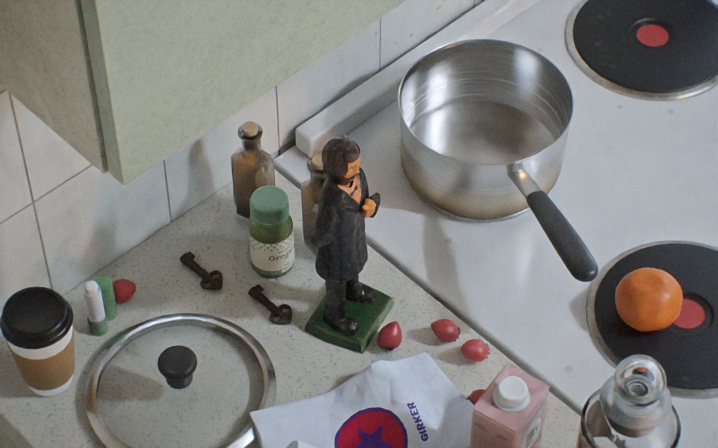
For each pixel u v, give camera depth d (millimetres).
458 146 1849
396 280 1749
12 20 1089
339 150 1529
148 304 1730
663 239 1783
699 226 1795
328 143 1538
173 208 1787
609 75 1927
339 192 1560
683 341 1689
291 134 1866
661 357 1677
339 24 1176
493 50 1840
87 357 1687
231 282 1748
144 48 1042
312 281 1748
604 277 1741
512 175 1727
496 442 1516
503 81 1868
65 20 1027
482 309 1725
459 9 1967
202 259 1767
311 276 1752
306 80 1827
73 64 1054
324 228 1570
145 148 1100
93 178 1662
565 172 1844
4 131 1533
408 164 1796
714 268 1748
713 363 1672
